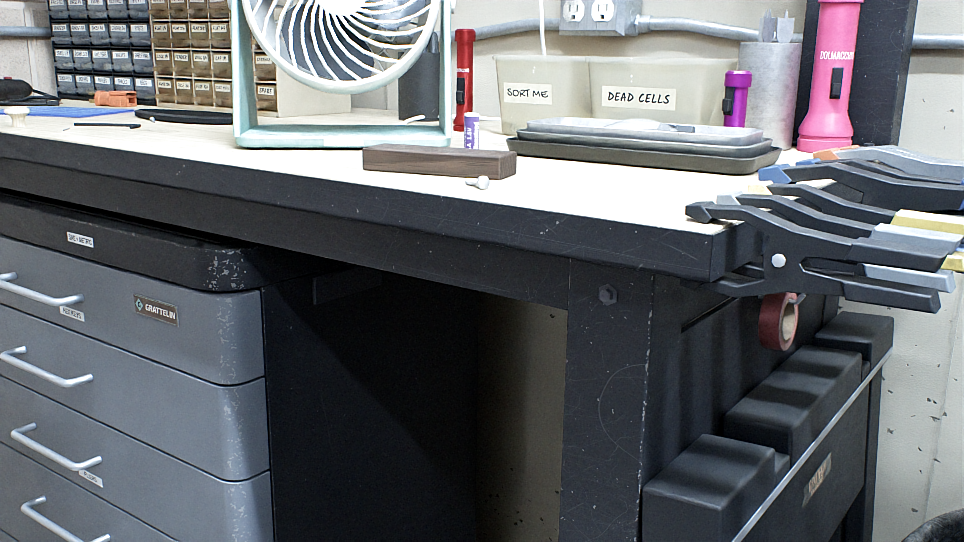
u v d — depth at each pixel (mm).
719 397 771
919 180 728
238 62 905
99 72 1563
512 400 1500
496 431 1536
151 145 939
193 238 968
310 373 1035
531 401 1476
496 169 729
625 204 630
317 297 1015
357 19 1019
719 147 783
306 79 903
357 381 1106
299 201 765
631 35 1216
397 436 1192
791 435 740
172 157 864
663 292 624
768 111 964
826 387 833
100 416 1120
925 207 656
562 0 1217
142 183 969
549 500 1496
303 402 1033
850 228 565
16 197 1200
